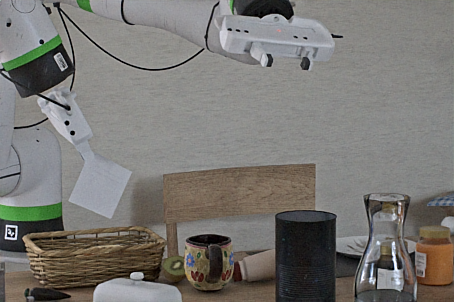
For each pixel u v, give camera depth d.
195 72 3.433
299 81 3.544
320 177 3.604
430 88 3.693
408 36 3.646
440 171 3.739
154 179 3.430
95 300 2.364
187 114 3.440
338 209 3.637
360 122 3.627
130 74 3.370
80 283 2.559
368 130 3.639
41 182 2.819
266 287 2.565
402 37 3.640
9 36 2.138
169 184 3.269
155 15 2.631
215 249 2.457
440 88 3.705
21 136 2.789
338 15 3.561
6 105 2.643
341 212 3.642
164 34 3.389
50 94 2.254
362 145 3.638
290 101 3.542
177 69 3.414
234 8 2.416
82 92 3.330
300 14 3.520
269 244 3.574
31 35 2.141
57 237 2.857
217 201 3.349
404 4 3.629
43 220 2.834
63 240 2.704
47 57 2.154
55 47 2.172
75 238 2.962
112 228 2.736
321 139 3.590
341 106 3.599
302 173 3.416
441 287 2.561
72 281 2.554
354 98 3.611
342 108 3.601
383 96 3.642
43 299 2.463
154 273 2.602
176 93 3.421
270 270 2.587
